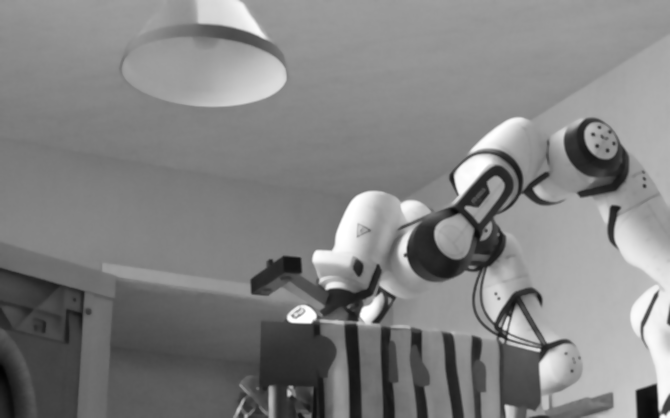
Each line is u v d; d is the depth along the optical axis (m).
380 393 1.757
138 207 5.984
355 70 5.145
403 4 4.651
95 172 5.945
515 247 2.962
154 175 6.060
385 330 1.787
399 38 4.891
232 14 2.782
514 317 2.920
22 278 1.513
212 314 8.411
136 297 8.080
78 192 5.885
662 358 2.414
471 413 1.786
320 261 2.118
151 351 9.322
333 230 6.366
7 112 5.546
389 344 1.784
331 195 6.415
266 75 2.978
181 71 3.015
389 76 5.190
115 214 5.929
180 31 2.723
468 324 5.759
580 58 5.018
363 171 6.121
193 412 9.324
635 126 4.919
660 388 2.404
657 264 2.411
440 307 5.992
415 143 5.808
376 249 2.179
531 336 2.897
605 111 5.101
